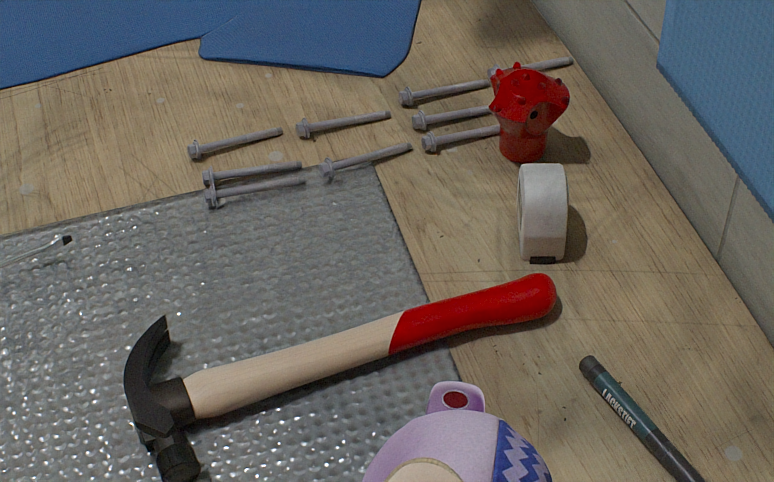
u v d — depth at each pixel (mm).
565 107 1061
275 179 1096
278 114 1155
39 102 1176
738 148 460
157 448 877
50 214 1071
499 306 962
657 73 1049
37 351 967
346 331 947
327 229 1054
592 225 1054
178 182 1096
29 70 1206
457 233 1050
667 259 1027
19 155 1125
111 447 905
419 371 952
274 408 930
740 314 985
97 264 1030
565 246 1038
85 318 991
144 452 903
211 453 902
